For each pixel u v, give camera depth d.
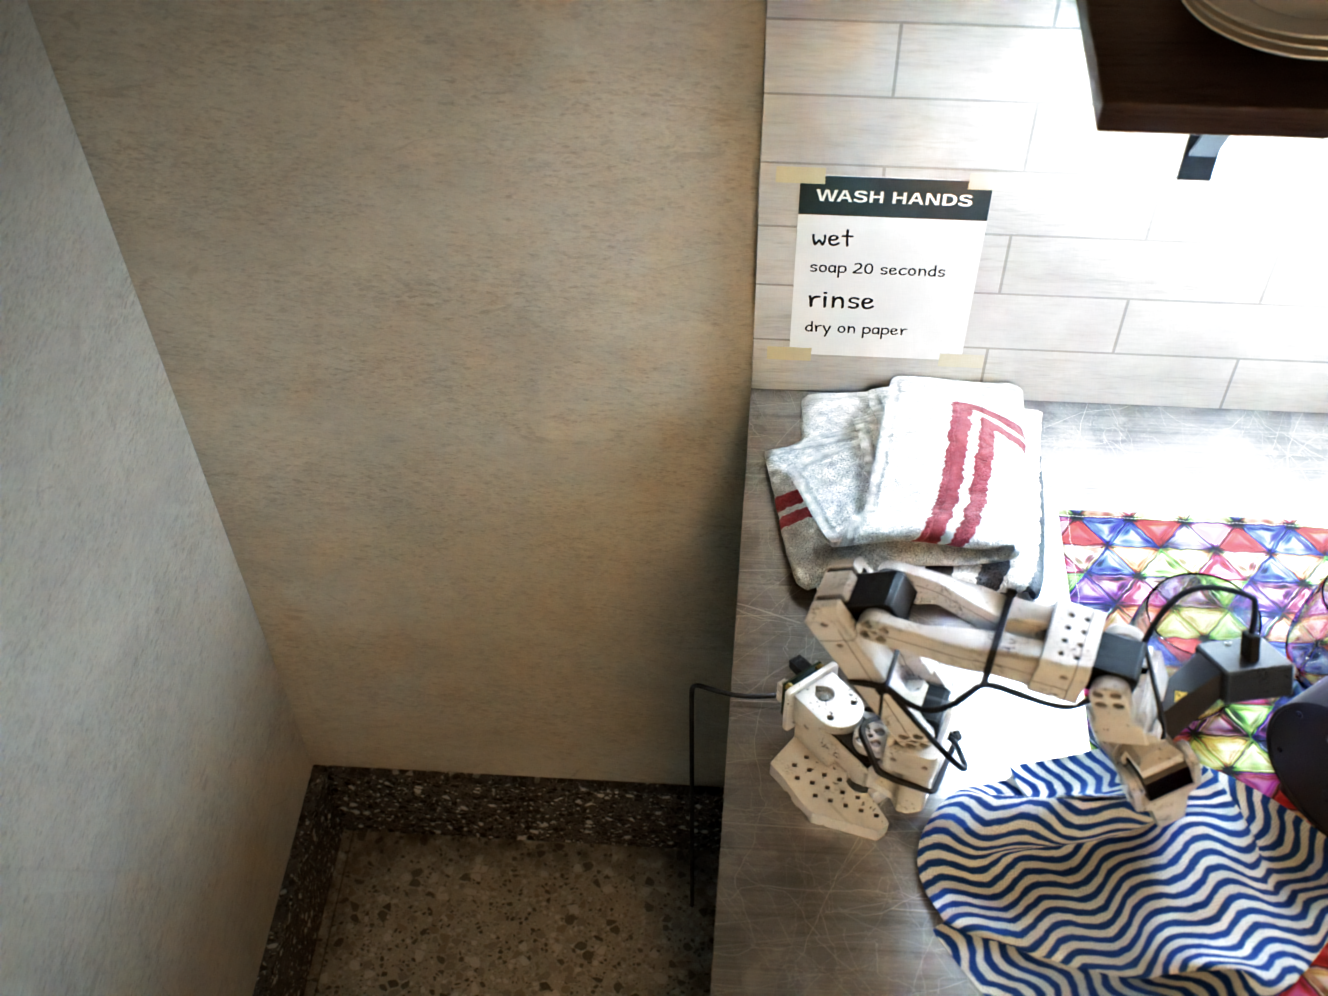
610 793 2.008
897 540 1.225
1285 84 0.935
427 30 1.164
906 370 1.391
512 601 1.724
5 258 1.153
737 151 1.232
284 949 1.887
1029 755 1.172
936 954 1.071
